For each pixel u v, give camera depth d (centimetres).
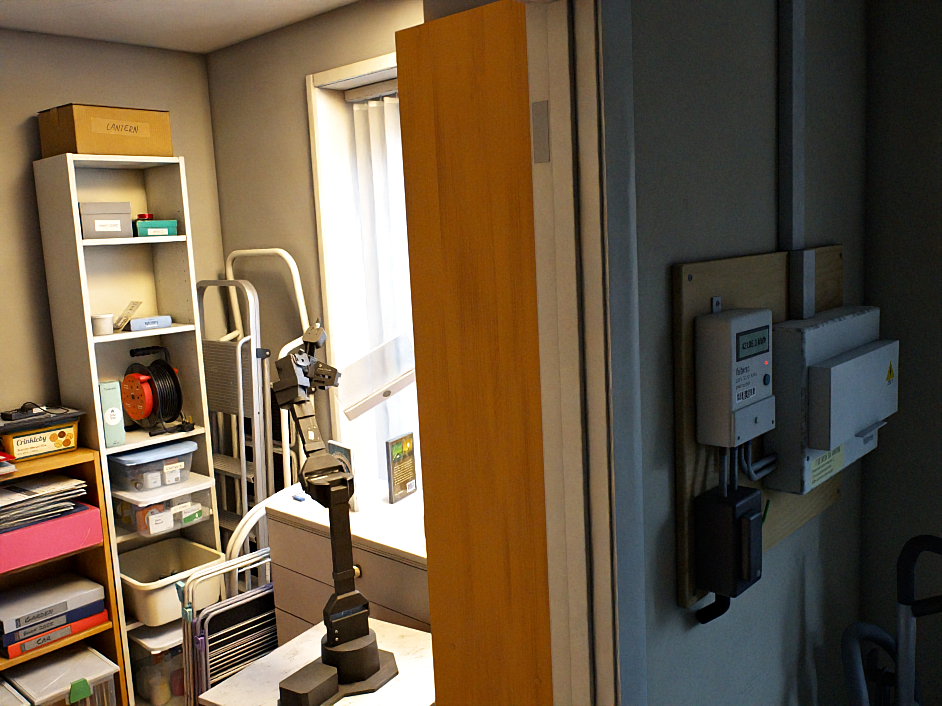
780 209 141.7
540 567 124.8
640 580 112.8
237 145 323.2
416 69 128.2
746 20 129.5
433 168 128.6
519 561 127.6
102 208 276.3
